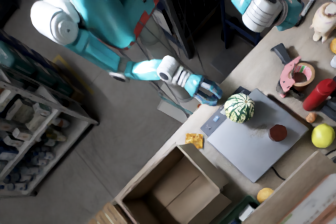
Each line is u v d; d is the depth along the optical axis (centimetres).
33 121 162.8
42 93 170.6
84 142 211.2
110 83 211.8
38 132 166.7
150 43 98.8
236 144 81.6
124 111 203.4
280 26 57.2
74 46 65.9
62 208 208.3
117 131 202.7
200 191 88.4
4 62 151.4
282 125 74.5
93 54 73.2
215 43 187.5
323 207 21.0
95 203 199.3
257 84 88.5
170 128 188.7
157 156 96.4
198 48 191.2
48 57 238.3
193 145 84.4
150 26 90.5
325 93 66.3
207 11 172.1
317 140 74.9
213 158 89.5
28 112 161.4
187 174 90.8
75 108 204.2
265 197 79.0
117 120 204.2
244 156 80.3
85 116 191.9
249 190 84.2
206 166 76.8
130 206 80.6
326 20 71.5
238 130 82.1
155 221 87.5
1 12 252.0
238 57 179.7
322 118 80.5
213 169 78.8
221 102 91.6
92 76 218.8
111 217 94.7
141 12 76.1
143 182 80.5
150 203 93.6
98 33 71.8
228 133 82.9
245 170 79.5
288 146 76.7
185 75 73.8
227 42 175.7
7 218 225.0
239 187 85.3
